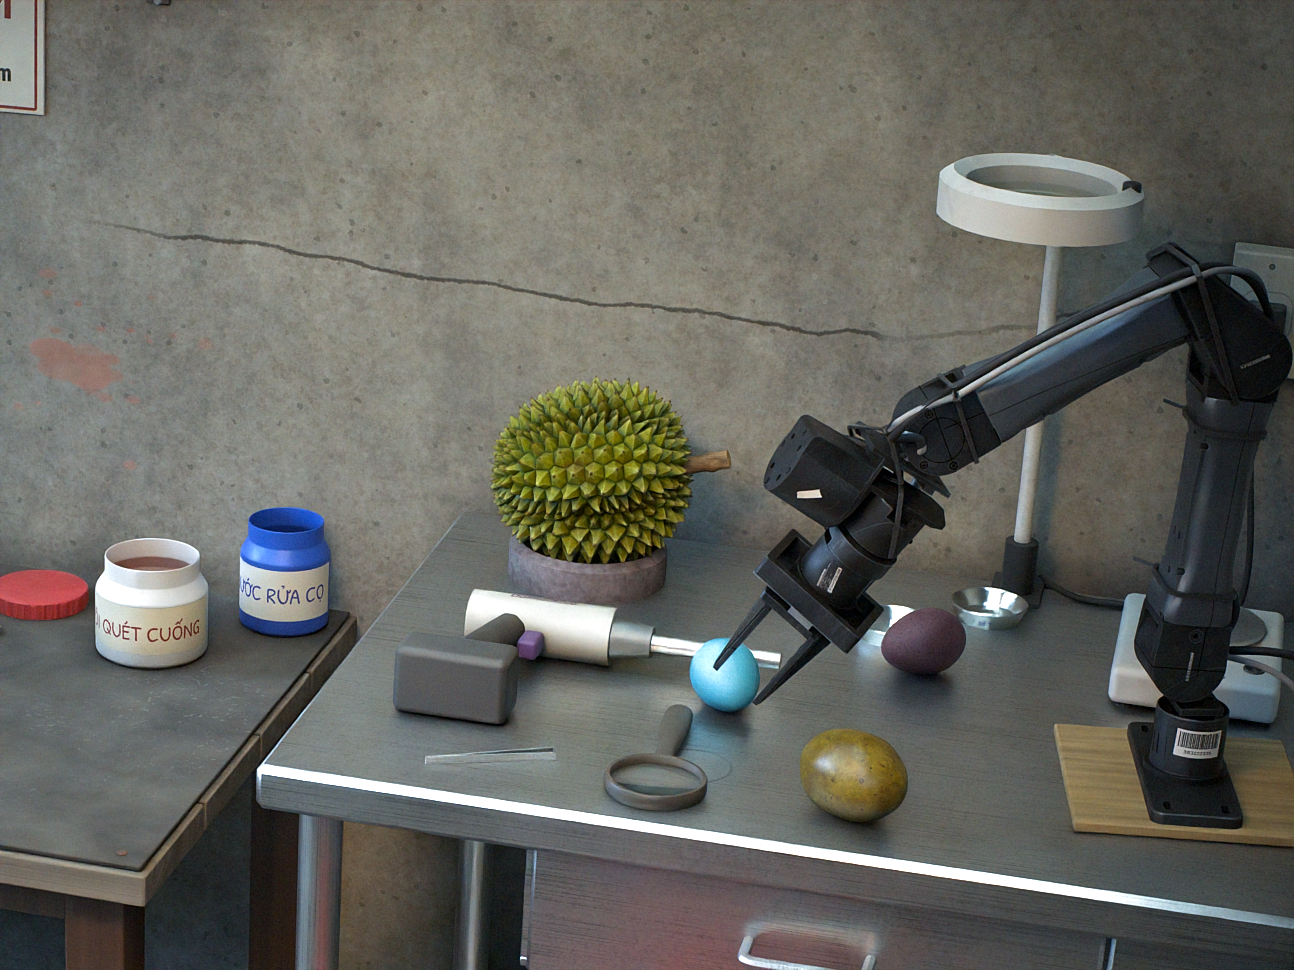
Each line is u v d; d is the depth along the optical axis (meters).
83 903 2.762
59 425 3.302
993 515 3.060
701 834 2.527
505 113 3.044
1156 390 2.969
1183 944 2.444
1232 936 2.430
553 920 2.623
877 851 2.503
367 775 2.602
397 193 3.105
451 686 2.693
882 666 2.855
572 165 3.045
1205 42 2.834
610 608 2.821
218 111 3.124
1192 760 2.586
